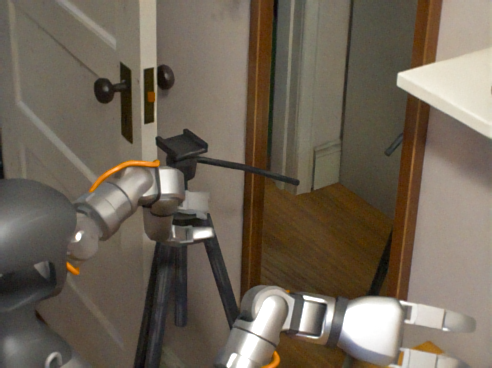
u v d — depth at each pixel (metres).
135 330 2.701
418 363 1.503
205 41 2.419
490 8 1.735
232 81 2.374
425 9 1.809
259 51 2.221
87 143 2.708
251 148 2.327
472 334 1.965
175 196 1.692
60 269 1.316
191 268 2.735
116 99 2.508
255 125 2.296
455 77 1.620
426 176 1.955
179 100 2.573
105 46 2.463
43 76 2.845
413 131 1.908
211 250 2.044
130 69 2.379
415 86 1.604
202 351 2.800
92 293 2.917
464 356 1.997
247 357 1.459
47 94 2.852
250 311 1.480
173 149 1.920
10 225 1.254
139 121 2.407
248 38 2.285
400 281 2.047
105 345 2.895
